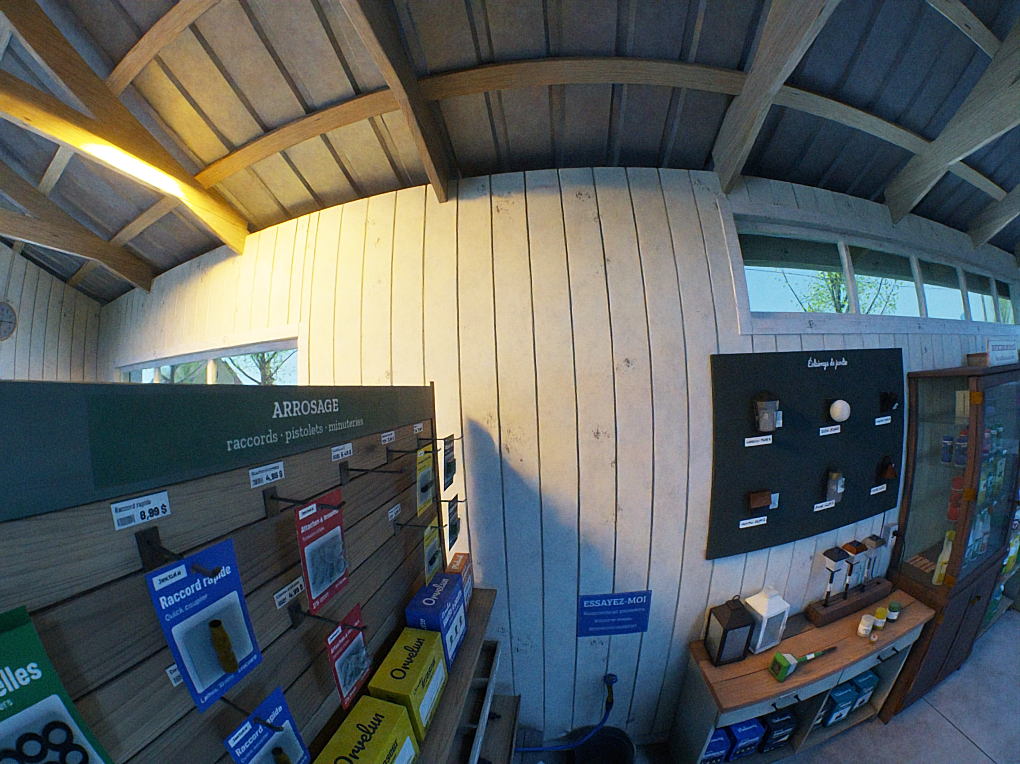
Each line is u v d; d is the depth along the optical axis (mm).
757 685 699
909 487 881
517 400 1179
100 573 131
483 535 1176
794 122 846
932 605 557
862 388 982
